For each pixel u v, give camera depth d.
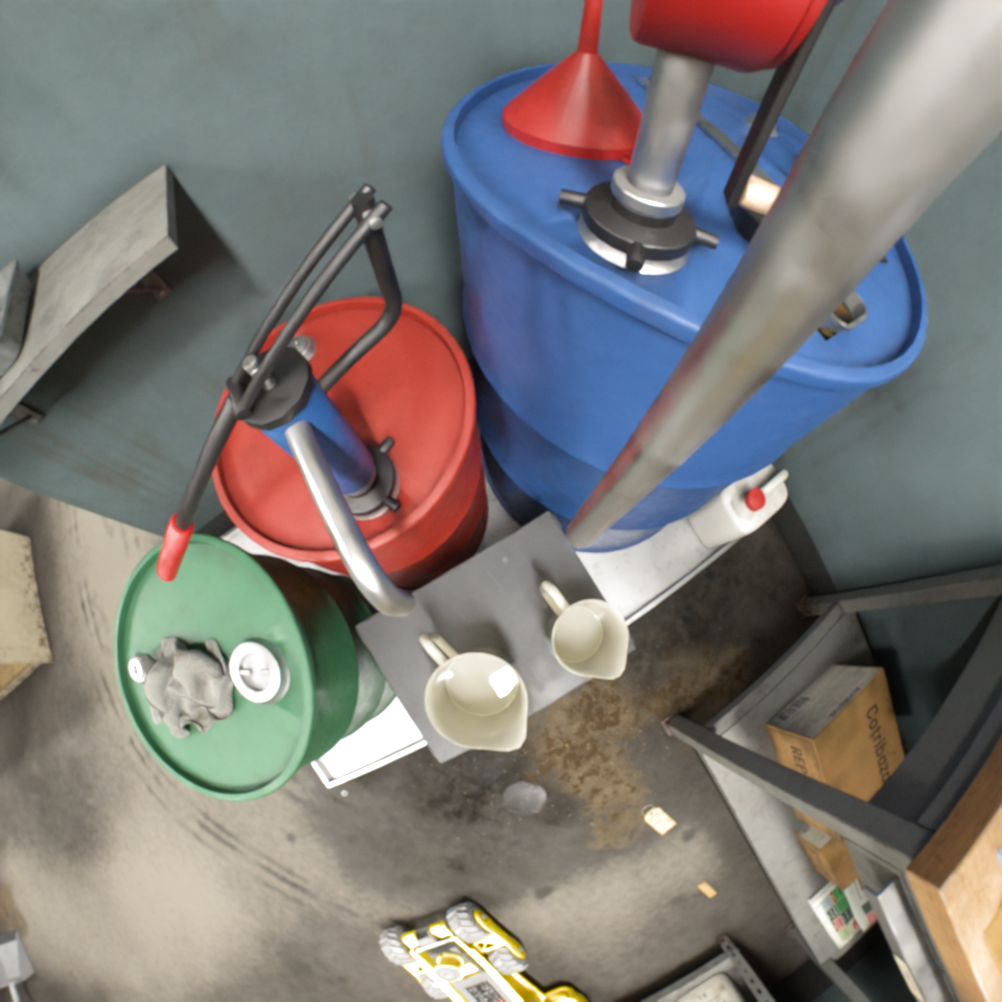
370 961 0.791
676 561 1.092
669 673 1.029
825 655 0.832
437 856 0.912
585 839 0.921
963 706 0.311
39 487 0.478
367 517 0.549
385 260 0.253
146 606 0.521
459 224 0.393
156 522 0.839
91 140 0.198
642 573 1.087
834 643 0.837
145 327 0.446
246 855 0.883
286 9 0.200
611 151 0.311
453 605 0.635
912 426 0.526
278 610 0.524
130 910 0.767
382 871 0.894
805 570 1.050
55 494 0.522
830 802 0.348
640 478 0.194
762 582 1.076
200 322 0.517
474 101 0.345
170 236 0.240
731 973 0.667
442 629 0.627
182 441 0.703
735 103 0.383
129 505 0.720
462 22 0.289
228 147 0.309
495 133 0.334
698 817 0.921
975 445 0.401
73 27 0.123
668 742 0.984
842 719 0.612
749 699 0.821
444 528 0.692
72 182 0.215
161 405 0.592
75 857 0.802
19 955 0.624
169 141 0.255
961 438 0.425
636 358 0.324
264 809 0.932
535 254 0.279
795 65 0.110
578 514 0.327
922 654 0.651
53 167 0.191
